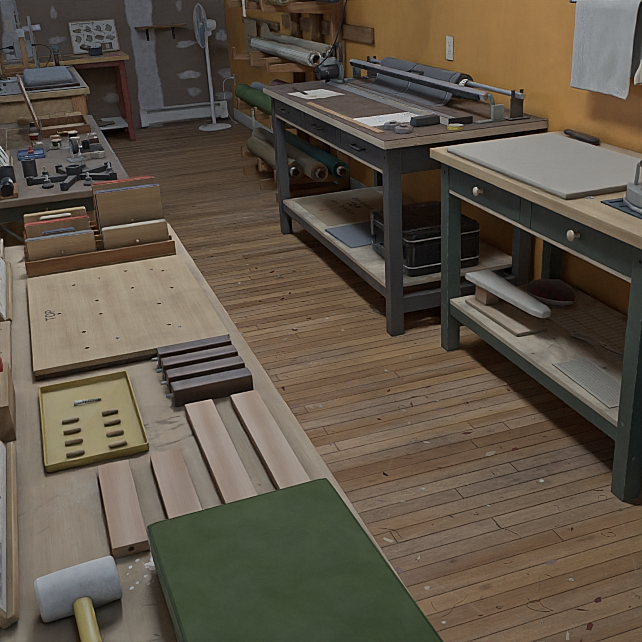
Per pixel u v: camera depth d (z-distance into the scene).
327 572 1.021
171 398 1.593
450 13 4.184
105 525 1.243
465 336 3.701
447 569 2.326
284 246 4.981
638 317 2.326
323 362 3.544
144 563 1.160
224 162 7.121
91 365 1.718
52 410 1.570
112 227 2.309
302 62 5.401
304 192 5.891
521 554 2.366
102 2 8.220
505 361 3.460
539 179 2.702
